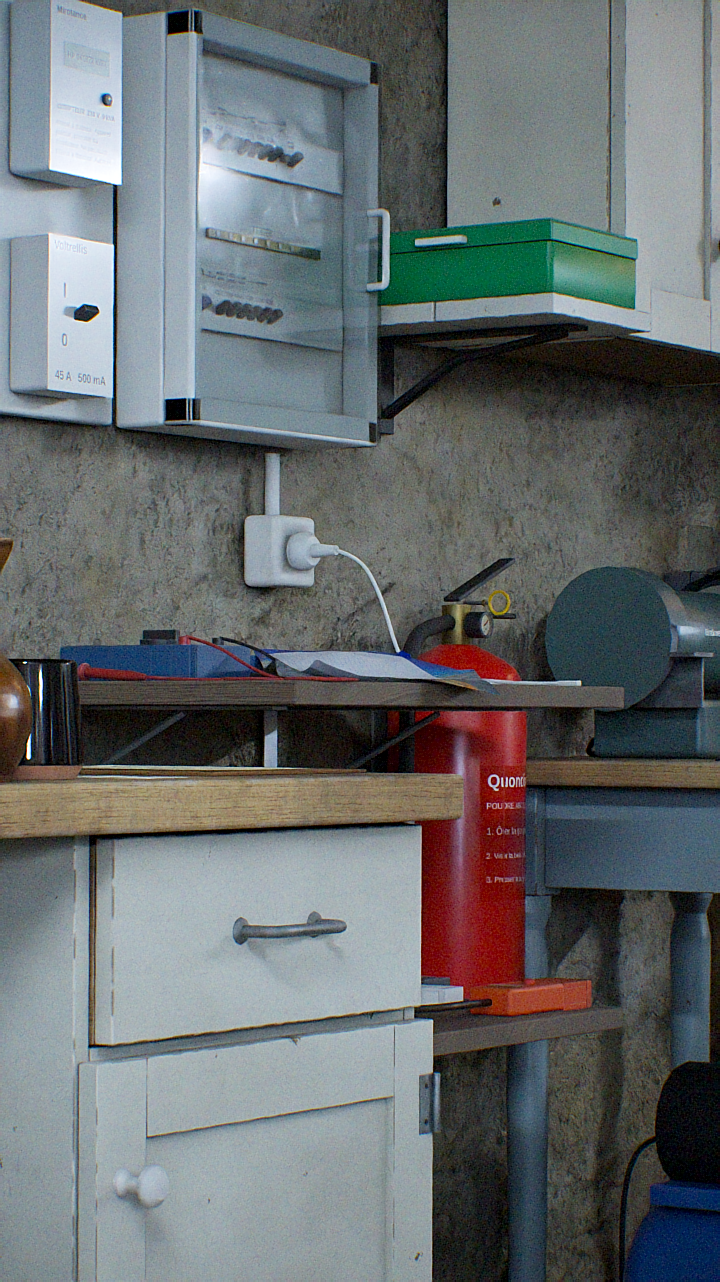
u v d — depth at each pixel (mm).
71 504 3338
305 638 3674
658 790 3798
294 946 2647
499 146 3864
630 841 3817
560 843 3869
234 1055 2579
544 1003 3355
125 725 3404
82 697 3081
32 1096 2468
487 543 3994
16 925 2480
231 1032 2609
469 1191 3952
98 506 3371
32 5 3196
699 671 3865
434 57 3898
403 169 3847
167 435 3471
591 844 3846
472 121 3885
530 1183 3874
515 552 4046
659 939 4341
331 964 2690
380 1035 2748
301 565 3548
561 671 3916
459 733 3667
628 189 3777
